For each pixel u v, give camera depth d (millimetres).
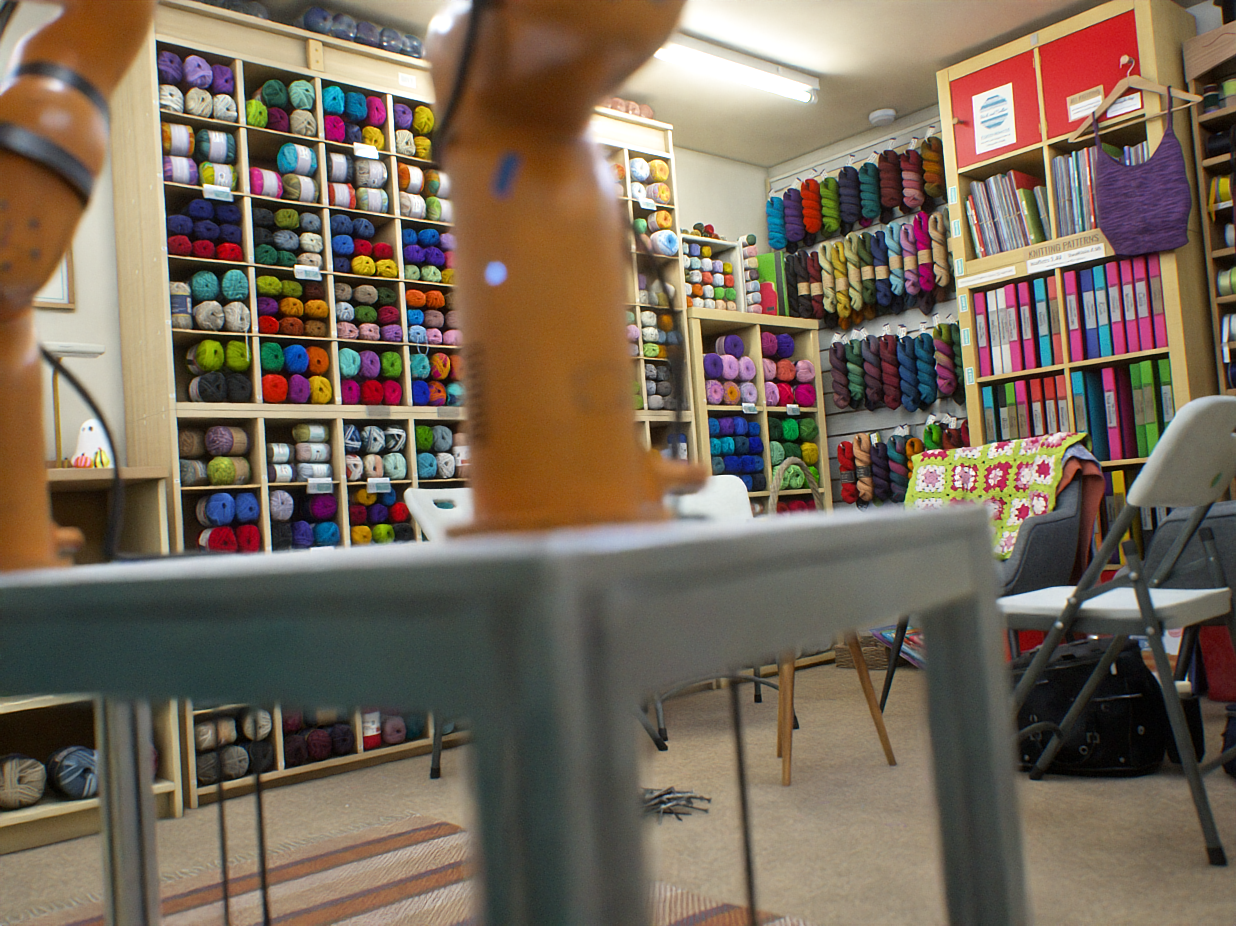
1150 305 3620
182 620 421
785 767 2668
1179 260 3550
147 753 1186
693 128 4680
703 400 4299
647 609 357
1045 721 2574
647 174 4203
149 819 1181
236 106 3164
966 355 4095
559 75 534
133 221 3120
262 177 3173
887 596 529
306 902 2047
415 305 3477
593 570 331
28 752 2974
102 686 452
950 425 4420
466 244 570
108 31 997
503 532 536
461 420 3592
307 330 3247
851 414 4950
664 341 696
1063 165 3823
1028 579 3153
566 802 313
